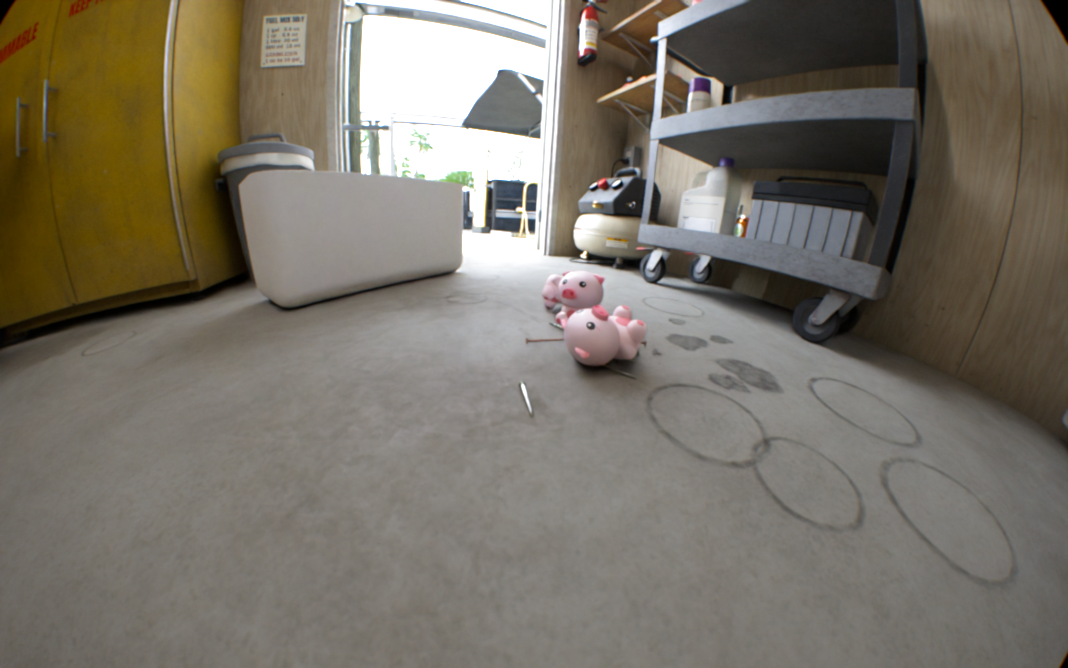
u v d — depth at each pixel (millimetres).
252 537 117
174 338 338
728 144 618
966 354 328
